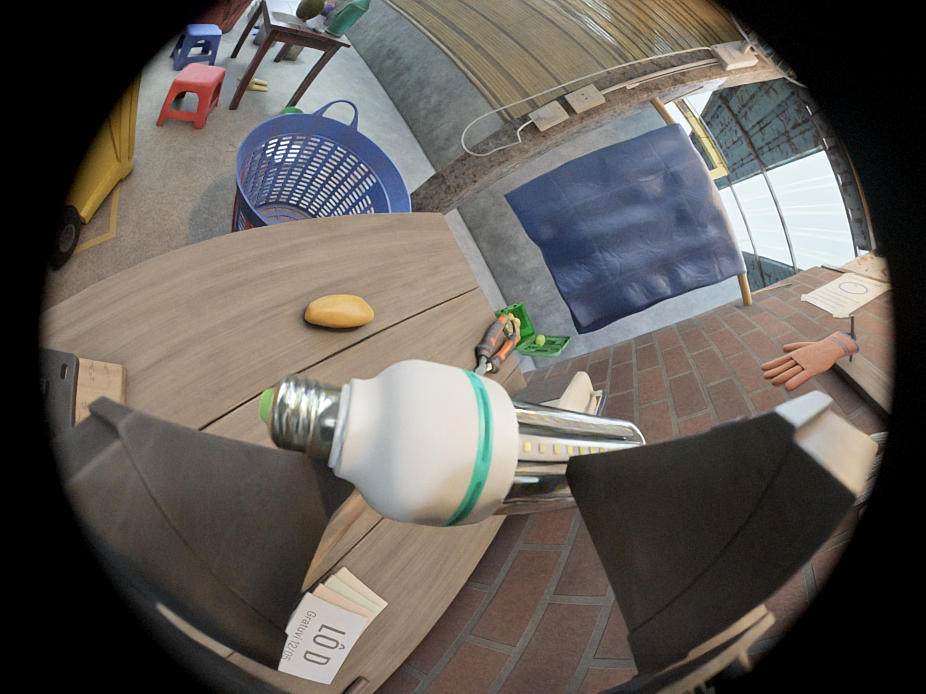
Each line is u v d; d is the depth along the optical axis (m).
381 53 1.840
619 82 0.519
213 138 0.688
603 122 0.688
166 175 0.502
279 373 0.248
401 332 0.398
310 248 0.312
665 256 0.729
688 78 0.369
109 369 0.084
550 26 0.518
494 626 0.251
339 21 0.588
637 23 0.347
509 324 2.131
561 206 0.832
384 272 0.405
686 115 1.171
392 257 0.426
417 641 0.226
